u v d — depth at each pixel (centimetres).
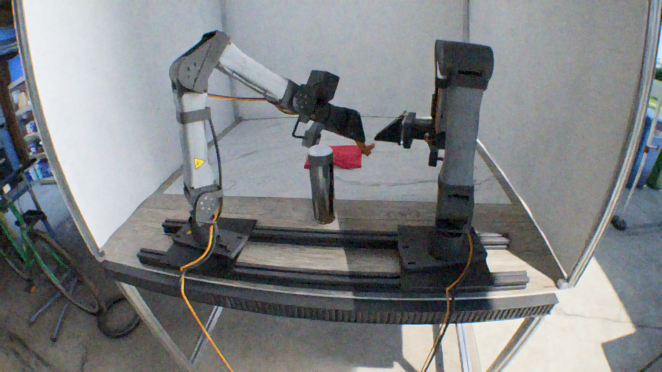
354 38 130.1
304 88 68.5
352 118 74.2
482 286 49.2
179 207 85.5
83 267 183.2
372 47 131.5
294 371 124.9
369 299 54.4
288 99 62.7
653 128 130.4
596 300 127.8
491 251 61.6
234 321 151.1
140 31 77.0
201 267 58.1
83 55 55.8
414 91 139.4
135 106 82.1
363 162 103.9
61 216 251.2
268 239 69.3
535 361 108.8
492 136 101.5
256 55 140.5
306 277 56.0
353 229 72.7
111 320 143.5
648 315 101.3
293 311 55.5
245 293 57.0
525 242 62.4
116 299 155.8
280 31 132.7
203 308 158.4
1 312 125.0
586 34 38.2
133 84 79.3
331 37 131.6
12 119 340.0
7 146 327.3
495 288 51.1
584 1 35.2
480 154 106.3
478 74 41.4
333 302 54.4
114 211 75.4
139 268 62.8
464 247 57.4
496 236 61.8
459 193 49.3
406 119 73.1
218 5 124.0
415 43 126.6
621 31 27.6
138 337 135.9
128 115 79.0
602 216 37.9
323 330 145.4
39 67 42.1
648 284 120.6
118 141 76.3
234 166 107.6
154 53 87.0
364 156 108.1
